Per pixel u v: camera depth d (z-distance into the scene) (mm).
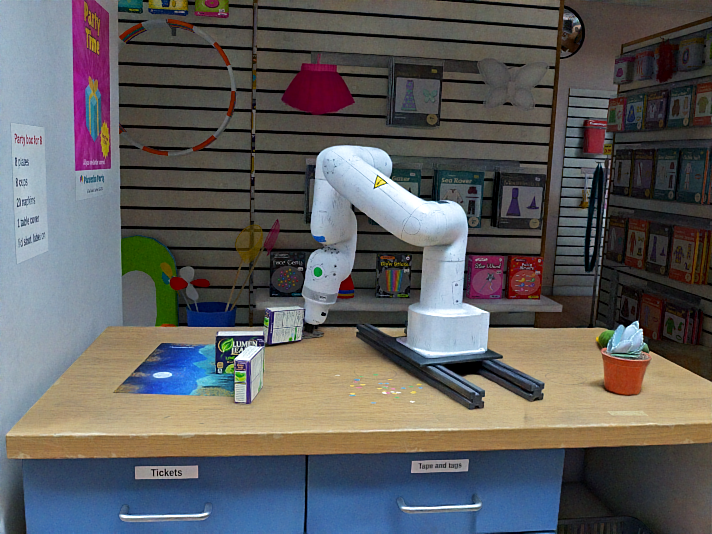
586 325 5401
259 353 1072
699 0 6079
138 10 2979
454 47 3326
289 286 3190
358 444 950
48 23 1093
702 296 4118
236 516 968
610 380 1143
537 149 3473
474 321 1219
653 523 1355
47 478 921
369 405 1047
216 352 1160
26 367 1024
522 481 1021
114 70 1578
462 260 1218
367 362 1272
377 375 1197
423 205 1124
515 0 3326
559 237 6664
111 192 1577
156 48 3142
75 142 1267
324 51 3246
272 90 3258
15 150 962
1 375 925
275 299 3132
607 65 6448
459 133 3404
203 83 3197
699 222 4154
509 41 3357
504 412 1037
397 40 3284
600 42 6399
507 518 1028
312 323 1402
